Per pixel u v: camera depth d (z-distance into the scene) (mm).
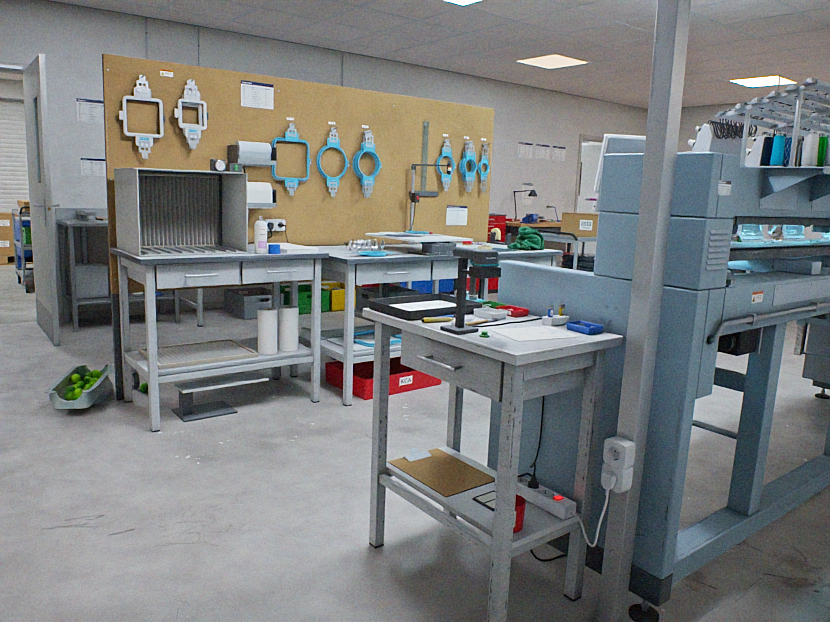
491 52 6683
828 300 2248
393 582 2065
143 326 5602
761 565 2222
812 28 5162
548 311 1970
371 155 4431
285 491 2661
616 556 1824
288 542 2276
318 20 5655
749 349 2010
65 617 1819
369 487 2729
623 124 10046
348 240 4434
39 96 4521
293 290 4165
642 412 1748
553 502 1924
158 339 5158
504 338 1771
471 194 5039
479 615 1915
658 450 1815
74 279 5218
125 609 1870
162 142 3591
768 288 1937
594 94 9081
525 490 2013
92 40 5476
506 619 1900
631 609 1938
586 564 2054
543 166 9109
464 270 1791
